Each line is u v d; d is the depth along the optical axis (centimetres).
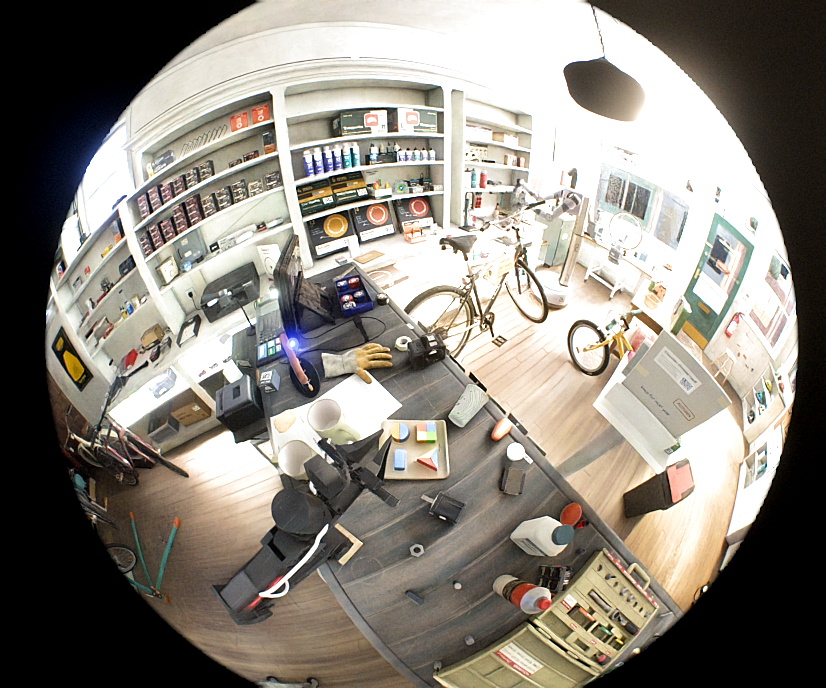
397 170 167.7
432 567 38.3
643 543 67.4
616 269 240.0
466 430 65.1
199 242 104.4
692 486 52.0
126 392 69.1
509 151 204.8
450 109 124.3
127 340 88.0
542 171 250.5
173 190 63.3
